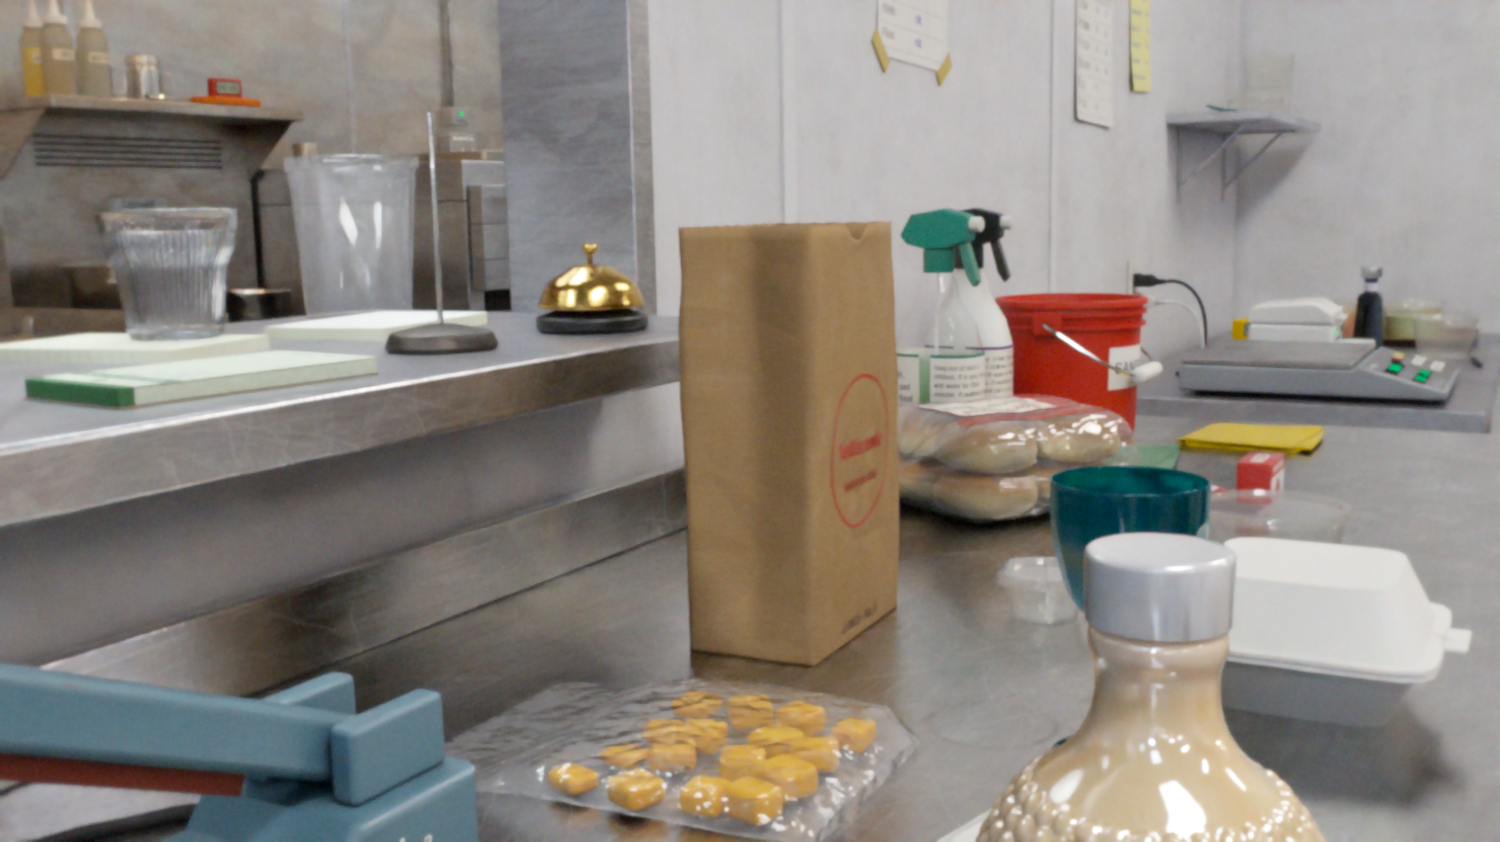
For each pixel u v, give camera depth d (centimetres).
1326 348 244.6
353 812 52.3
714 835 67.0
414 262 311.7
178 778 48.4
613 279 107.1
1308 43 343.7
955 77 188.4
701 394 92.5
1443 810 68.2
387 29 390.6
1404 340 303.5
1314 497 139.4
